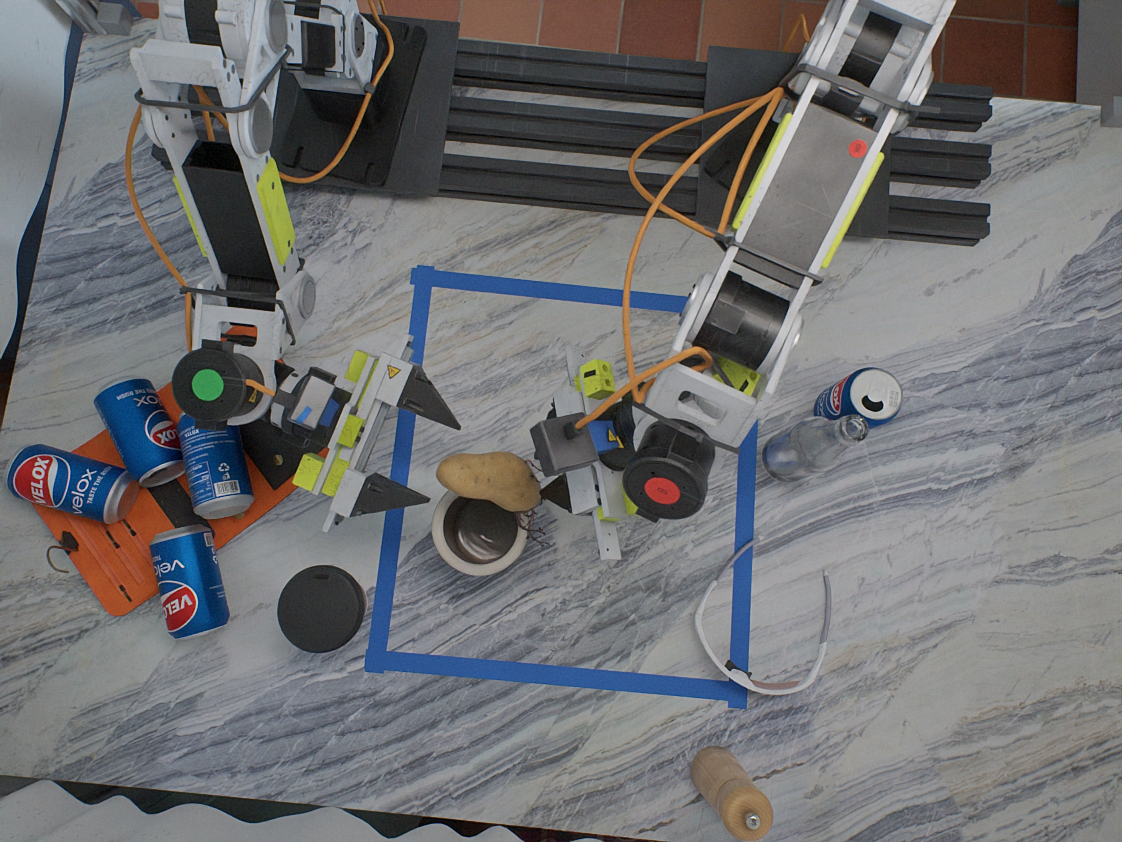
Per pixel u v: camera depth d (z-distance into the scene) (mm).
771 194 573
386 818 1492
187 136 652
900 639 941
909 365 993
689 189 989
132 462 907
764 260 581
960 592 950
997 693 932
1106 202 1028
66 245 1014
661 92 1019
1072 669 937
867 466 973
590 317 1002
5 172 961
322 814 884
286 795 912
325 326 999
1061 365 994
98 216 1020
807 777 917
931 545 959
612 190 985
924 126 1037
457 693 930
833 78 548
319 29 746
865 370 869
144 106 609
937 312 1004
